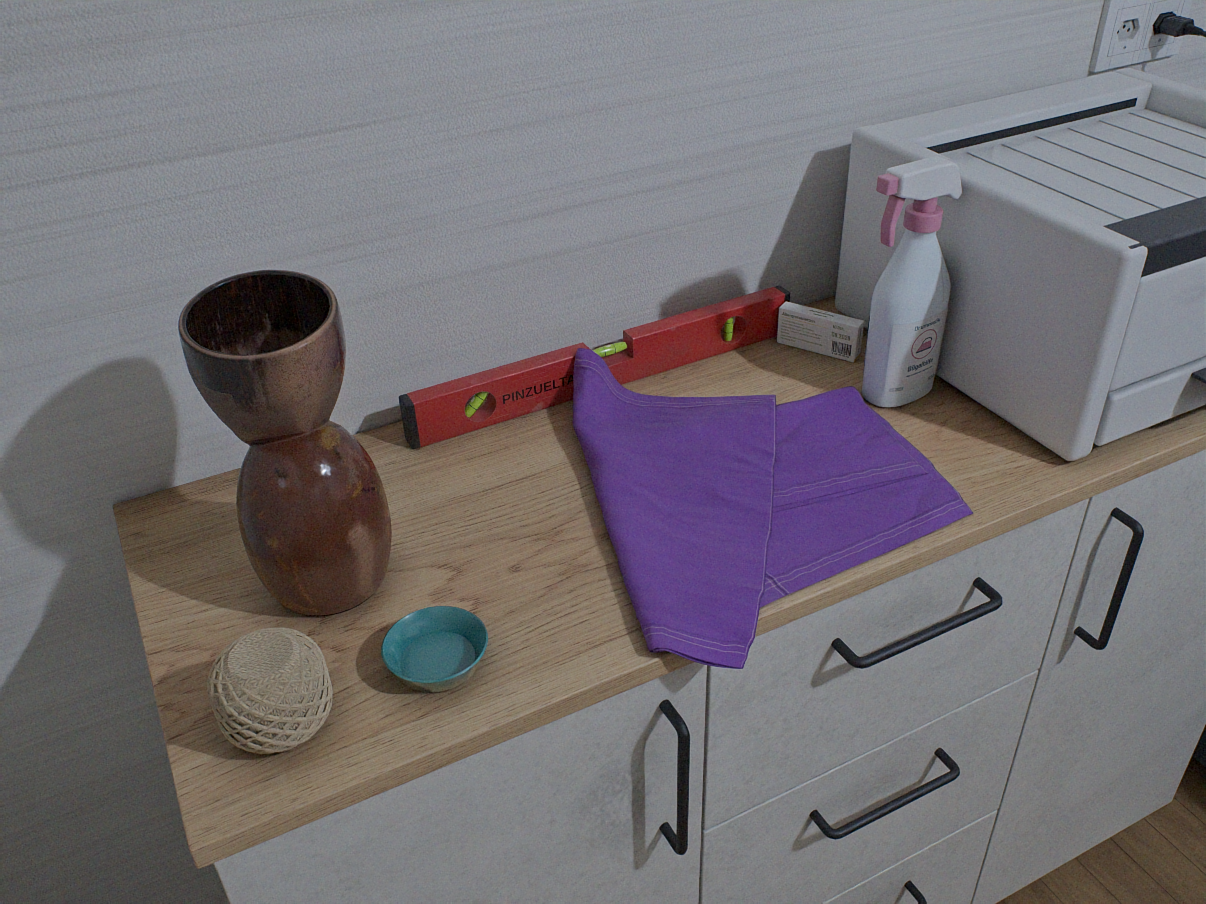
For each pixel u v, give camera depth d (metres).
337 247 0.972
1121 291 0.886
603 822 0.905
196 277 0.926
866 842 1.158
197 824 0.706
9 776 1.098
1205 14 1.346
